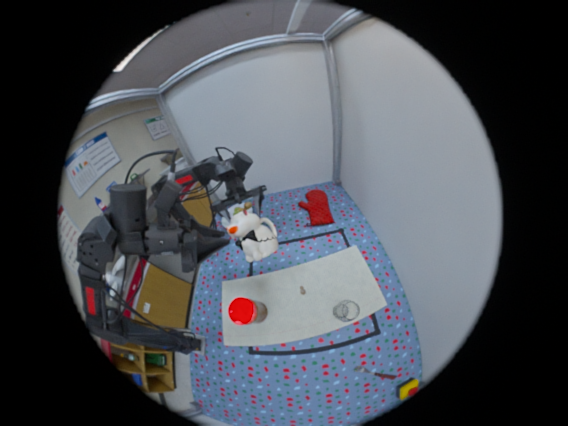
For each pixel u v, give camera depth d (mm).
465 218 88
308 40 206
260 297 436
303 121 553
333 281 420
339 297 374
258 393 164
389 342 201
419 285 228
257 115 513
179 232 157
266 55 282
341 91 387
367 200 526
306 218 665
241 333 342
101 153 415
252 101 456
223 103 439
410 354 125
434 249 186
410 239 285
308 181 843
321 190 759
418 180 220
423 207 221
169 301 822
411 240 281
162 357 479
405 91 127
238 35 512
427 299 180
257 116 517
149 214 1050
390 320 254
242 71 333
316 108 499
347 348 243
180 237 171
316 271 465
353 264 442
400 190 304
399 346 172
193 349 252
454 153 85
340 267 450
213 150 616
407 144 217
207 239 191
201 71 283
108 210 75
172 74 764
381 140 317
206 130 524
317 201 697
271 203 814
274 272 500
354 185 618
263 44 222
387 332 229
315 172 793
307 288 427
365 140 405
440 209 162
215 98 411
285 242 591
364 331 265
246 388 179
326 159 726
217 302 440
